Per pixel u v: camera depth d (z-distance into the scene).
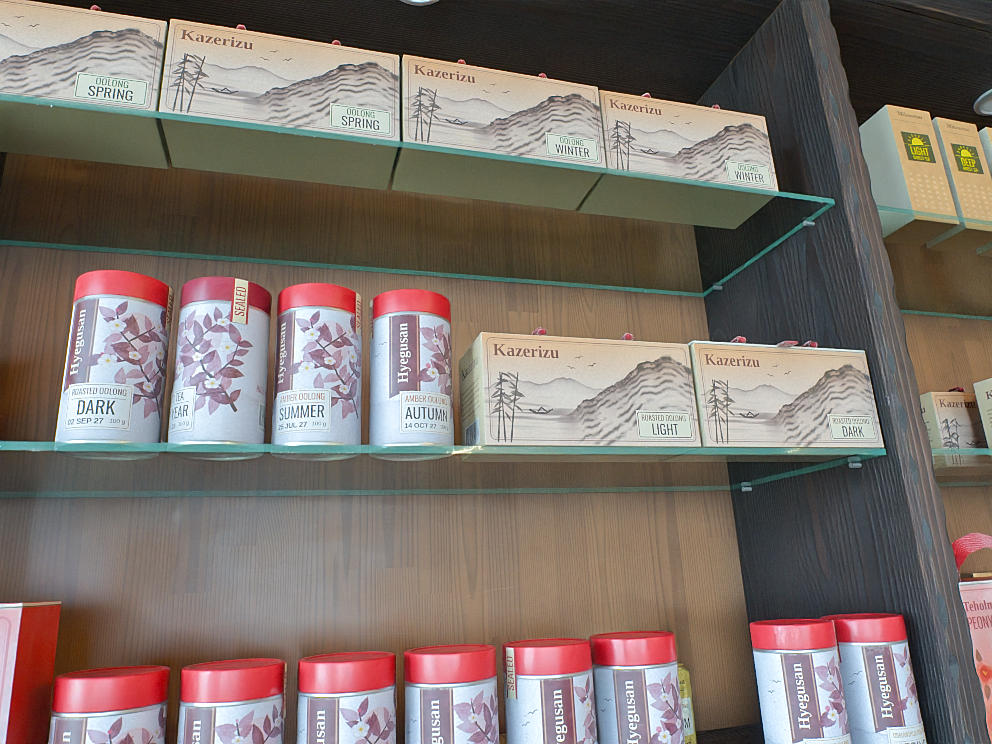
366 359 0.855
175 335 0.799
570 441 0.599
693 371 0.660
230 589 0.739
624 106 0.734
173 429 0.534
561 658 0.539
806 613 0.794
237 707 0.472
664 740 0.547
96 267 0.796
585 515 0.876
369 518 0.801
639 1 0.864
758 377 0.672
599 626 0.840
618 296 0.984
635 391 0.632
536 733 0.525
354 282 0.879
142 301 0.547
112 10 0.835
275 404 0.568
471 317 0.910
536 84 0.705
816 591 0.781
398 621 0.778
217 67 0.610
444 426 0.585
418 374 0.584
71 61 0.578
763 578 0.870
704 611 0.884
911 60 0.985
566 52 0.945
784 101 0.863
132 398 0.524
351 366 0.582
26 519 0.704
